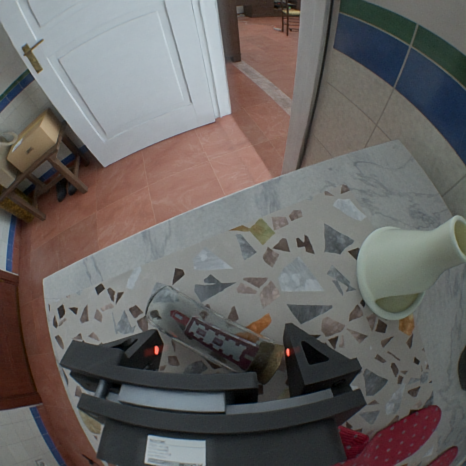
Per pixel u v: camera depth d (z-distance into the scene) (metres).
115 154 1.246
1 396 0.345
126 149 1.254
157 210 1.110
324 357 0.089
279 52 1.856
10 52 0.326
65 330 0.135
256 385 0.058
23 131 0.744
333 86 0.272
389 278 0.105
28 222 1.205
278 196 0.170
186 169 1.200
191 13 0.606
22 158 0.745
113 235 1.078
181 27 0.665
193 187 1.144
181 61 0.854
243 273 0.146
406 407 0.083
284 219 0.159
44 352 0.806
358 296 0.131
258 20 2.770
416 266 0.088
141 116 1.085
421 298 0.110
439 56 0.079
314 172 0.176
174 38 0.718
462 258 0.057
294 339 0.103
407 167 0.172
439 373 0.089
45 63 0.475
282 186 0.173
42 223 1.191
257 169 1.154
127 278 0.151
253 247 0.153
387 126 0.214
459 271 0.122
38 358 0.784
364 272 0.123
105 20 0.466
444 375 0.086
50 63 0.497
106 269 0.158
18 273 1.038
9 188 0.792
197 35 0.736
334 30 0.187
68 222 1.156
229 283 0.144
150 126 1.178
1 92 0.478
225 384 0.059
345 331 0.122
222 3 1.087
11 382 0.500
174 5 0.536
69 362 0.058
